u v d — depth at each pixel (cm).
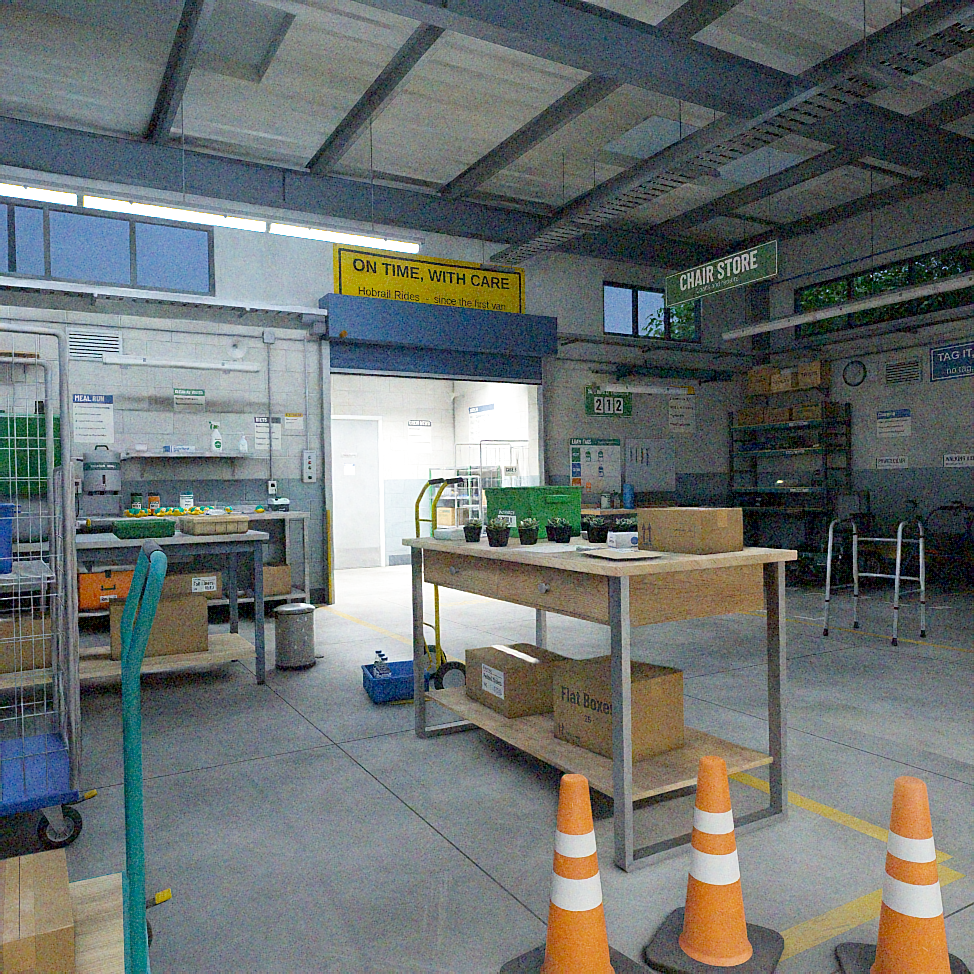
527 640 556.8
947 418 817.9
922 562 540.6
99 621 657.4
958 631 559.9
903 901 165.7
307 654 483.9
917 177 804.3
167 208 539.1
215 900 213.1
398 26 526.8
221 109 637.5
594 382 911.6
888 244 878.6
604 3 502.4
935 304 1603.6
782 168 808.3
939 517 827.6
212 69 576.0
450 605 723.9
